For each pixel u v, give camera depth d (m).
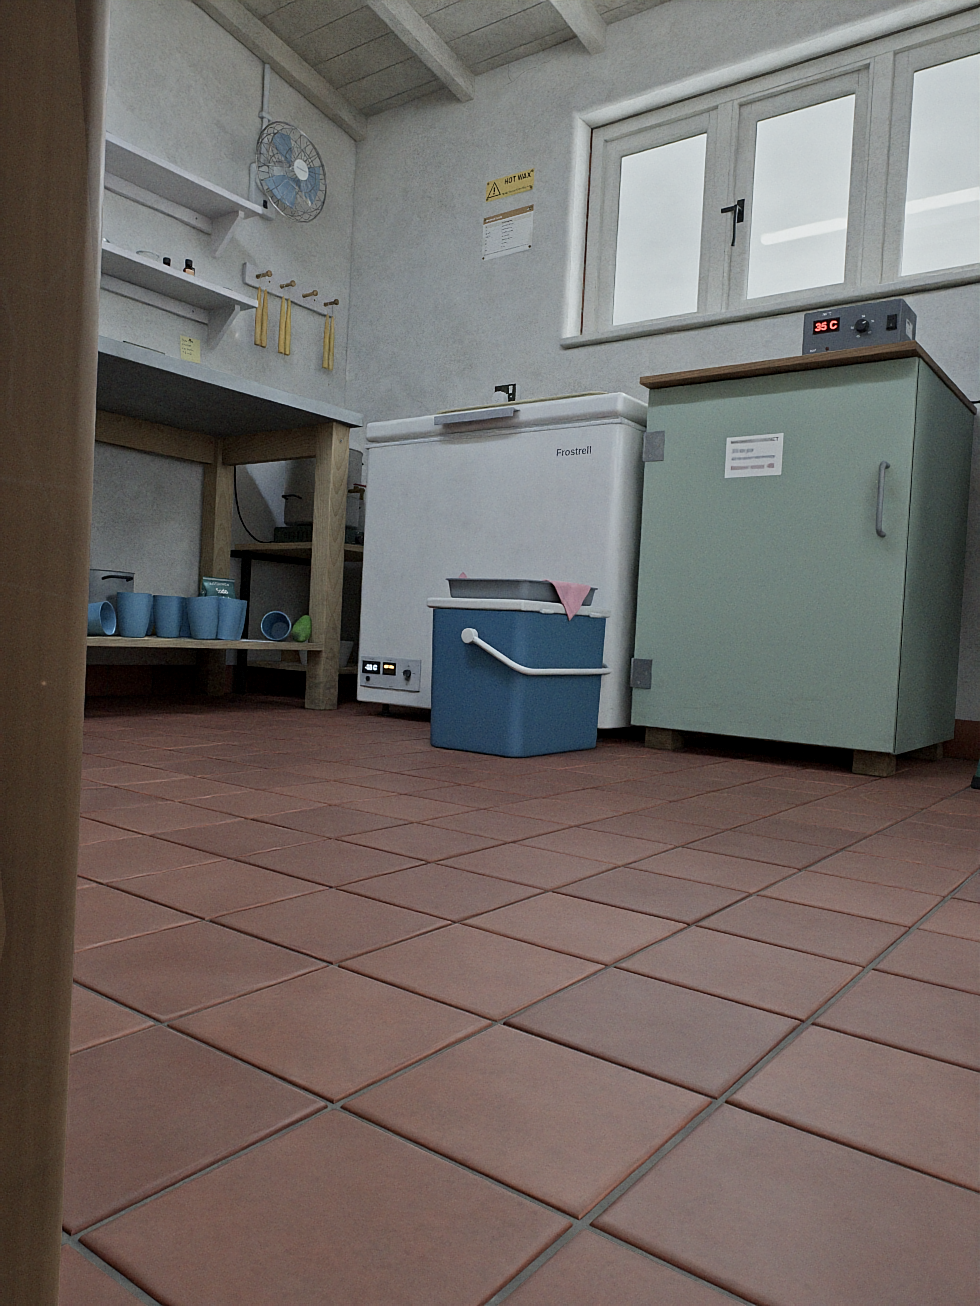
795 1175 0.480
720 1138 0.511
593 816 1.406
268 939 0.796
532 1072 0.576
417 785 1.604
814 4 2.674
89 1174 0.450
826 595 2.042
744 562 2.150
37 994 0.077
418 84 3.468
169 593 3.168
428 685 2.646
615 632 2.327
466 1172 0.467
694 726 2.218
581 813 1.425
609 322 3.204
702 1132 0.516
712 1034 0.646
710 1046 0.627
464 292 3.400
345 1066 0.571
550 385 3.179
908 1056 0.628
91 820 1.225
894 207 2.663
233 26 3.200
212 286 3.000
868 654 1.989
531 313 3.227
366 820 1.293
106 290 2.929
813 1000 0.717
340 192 3.677
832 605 2.034
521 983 0.722
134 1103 0.517
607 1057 0.605
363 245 3.698
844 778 1.958
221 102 3.230
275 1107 0.520
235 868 1.013
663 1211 0.444
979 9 2.525
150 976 0.699
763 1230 0.434
